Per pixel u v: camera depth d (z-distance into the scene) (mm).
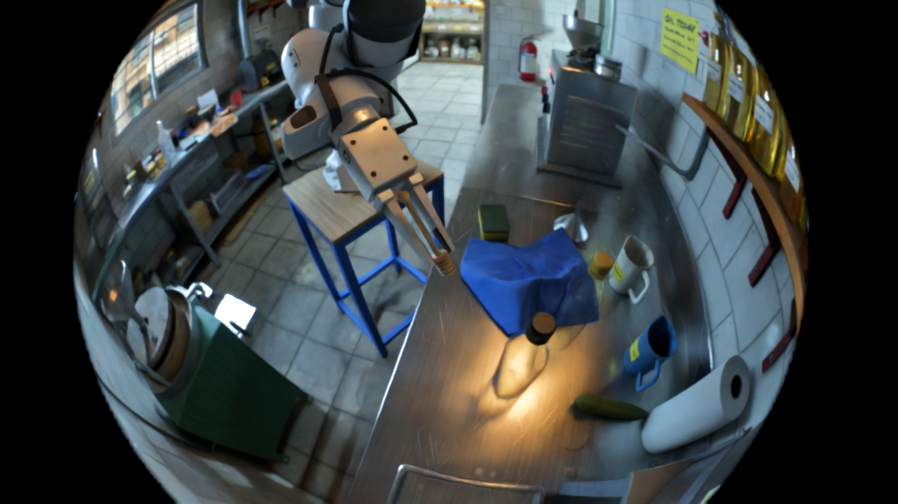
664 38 579
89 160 409
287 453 1026
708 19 249
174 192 1267
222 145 2120
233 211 1910
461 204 804
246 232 2036
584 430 409
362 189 344
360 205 890
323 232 818
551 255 673
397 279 1733
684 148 609
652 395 427
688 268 551
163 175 1134
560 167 909
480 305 598
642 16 705
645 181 881
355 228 833
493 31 2270
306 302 1625
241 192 2069
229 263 1825
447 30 4490
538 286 573
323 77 288
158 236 1565
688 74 504
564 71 689
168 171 1156
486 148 1004
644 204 810
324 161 2644
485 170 911
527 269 635
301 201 918
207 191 1940
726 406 188
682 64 516
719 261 429
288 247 1918
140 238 1352
